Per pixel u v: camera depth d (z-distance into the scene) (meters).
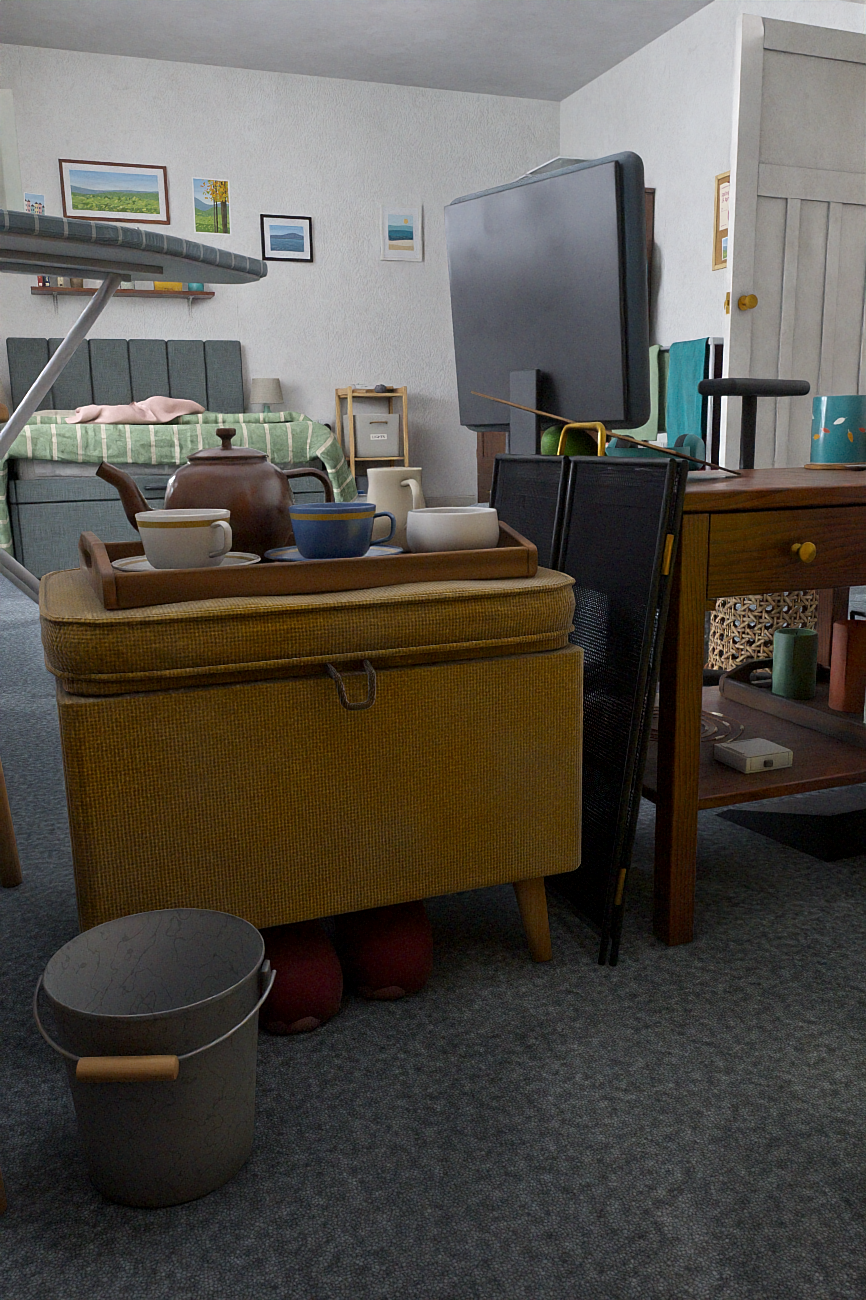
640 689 1.036
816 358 4.020
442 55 5.535
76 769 0.859
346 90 5.889
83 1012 0.708
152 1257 0.711
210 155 5.699
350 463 5.997
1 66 5.267
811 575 1.098
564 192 1.546
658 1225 0.731
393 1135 0.830
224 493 1.036
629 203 1.486
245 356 5.971
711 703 1.479
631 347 1.539
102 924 0.836
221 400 5.898
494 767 0.998
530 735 1.006
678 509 1.007
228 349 5.859
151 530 0.932
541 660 0.994
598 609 1.124
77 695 0.872
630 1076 0.900
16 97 5.317
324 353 6.129
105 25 5.049
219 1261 0.707
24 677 2.470
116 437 3.897
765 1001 1.014
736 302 3.817
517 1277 0.688
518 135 6.297
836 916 1.187
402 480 1.167
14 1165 0.804
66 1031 0.731
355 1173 0.788
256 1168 0.796
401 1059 0.931
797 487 1.064
